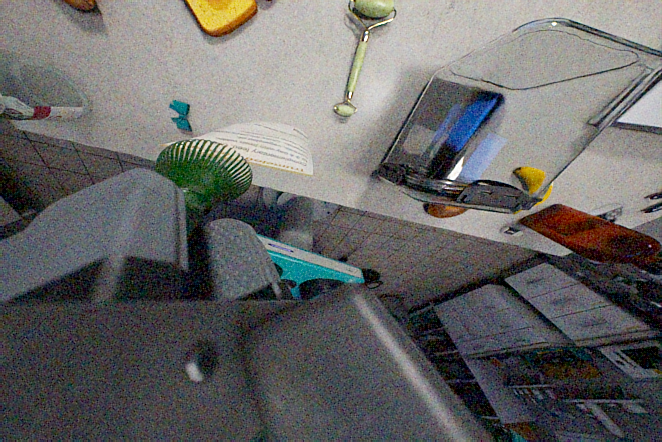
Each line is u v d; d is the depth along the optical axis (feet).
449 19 0.710
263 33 0.726
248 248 0.241
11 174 3.703
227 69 0.804
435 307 9.012
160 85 0.839
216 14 0.668
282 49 0.761
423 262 6.587
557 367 5.670
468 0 0.677
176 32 0.719
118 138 1.004
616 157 1.155
